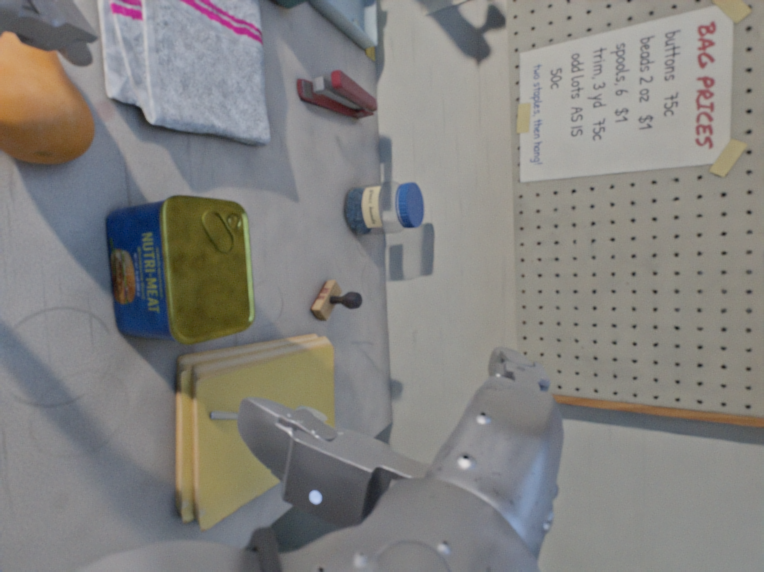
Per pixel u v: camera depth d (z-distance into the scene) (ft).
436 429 2.564
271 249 1.733
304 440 0.501
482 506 0.351
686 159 1.746
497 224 2.287
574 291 2.121
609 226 1.908
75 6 0.735
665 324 1.830
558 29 1.950
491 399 0.517
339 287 2.063
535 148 2.037
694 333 1.780
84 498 1.091
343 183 2.229
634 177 1.846
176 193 1.346
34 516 0.993
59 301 1.049
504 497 0.389
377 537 0.296
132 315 1.115
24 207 0.987
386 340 2.646
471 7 2.267
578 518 2.193
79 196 1.093
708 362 1.763
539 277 2.076
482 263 2.345
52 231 1.037
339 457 0.479
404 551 0.279
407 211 2.063
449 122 2.377
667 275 1.813
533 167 2.048
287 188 1.828
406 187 2.078
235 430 1.423
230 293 1.195
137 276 1.087
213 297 1.142
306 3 1.966
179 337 1.041
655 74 1.776
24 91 0.824
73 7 0.724
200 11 1.375
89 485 1.103
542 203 2.043
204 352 1.425
